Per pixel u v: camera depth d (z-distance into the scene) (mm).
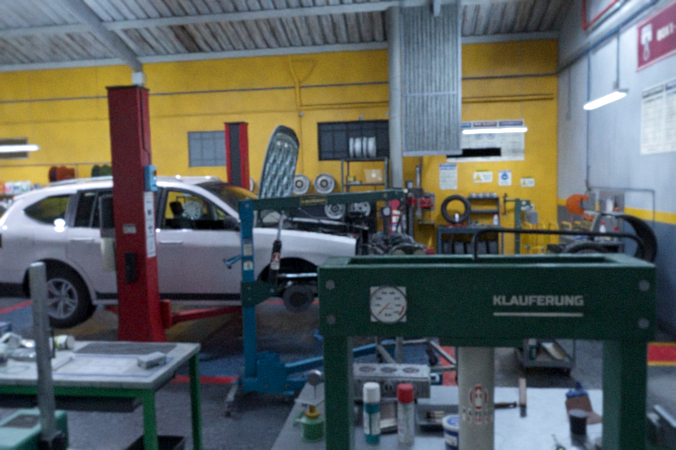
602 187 7995
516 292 1144
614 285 1115
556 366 4764
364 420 1881
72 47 11241
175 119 11520
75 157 11912
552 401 2195
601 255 1261
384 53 10801
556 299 1133
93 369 2723
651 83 6344
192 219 7488
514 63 10473
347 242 5549
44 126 11954
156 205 5895
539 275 1134
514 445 1843
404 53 9414
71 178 11843
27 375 2662
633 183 6907
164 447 3077
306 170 11215
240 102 11293
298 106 11039
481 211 10642
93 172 11381
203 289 5771
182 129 11517
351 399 1302
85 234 5873
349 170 11090
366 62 10865
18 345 3066
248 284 4395
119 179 4968
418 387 2126
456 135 9407
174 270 5757
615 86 7326
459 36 9244
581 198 8391
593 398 2214
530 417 2055
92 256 5864
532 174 10595
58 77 11814
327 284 1190
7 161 12149
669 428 1180
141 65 11491
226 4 9608
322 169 11167
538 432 1933
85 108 11785
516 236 10540
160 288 5841
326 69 10987
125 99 4896
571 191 9625
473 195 10670
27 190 11921
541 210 10626
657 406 1223
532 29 10235
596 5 8185
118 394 2576
